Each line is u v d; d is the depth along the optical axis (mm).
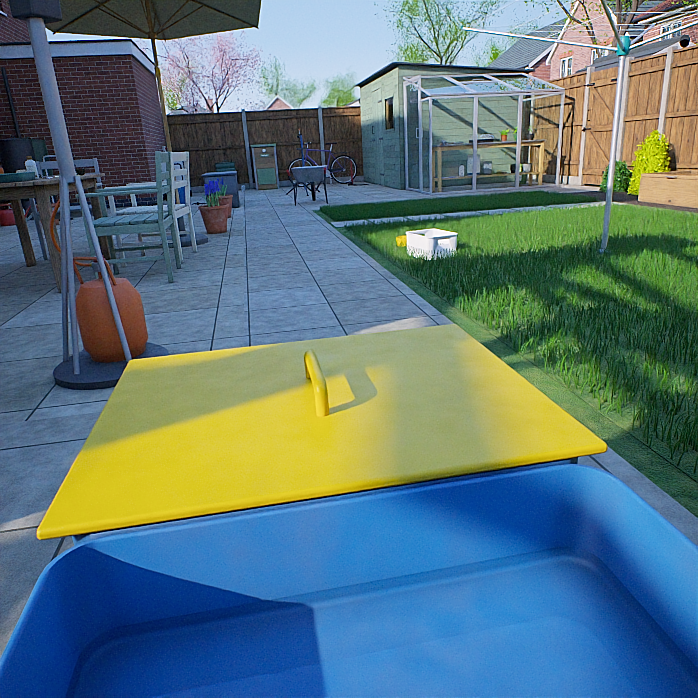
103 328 2201
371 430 617
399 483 531
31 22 1866
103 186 10555
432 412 651
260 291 3513
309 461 563
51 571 450
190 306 3255
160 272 4291
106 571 492
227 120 13424
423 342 882
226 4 5093
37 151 9594
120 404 720
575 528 573
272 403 698
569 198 7153
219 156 13674
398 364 799
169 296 3522
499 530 560
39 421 1895
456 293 3115
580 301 2899
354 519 523
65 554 466
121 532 495
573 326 2524
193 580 512
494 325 2600
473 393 693
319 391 647
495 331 2518
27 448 1717
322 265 4197
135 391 758
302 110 13678
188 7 5338
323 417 654
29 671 394
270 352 877
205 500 508
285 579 531
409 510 531
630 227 5055
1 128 9932
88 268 4635
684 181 6256
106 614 505
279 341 2561
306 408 679
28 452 1692
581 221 5520
